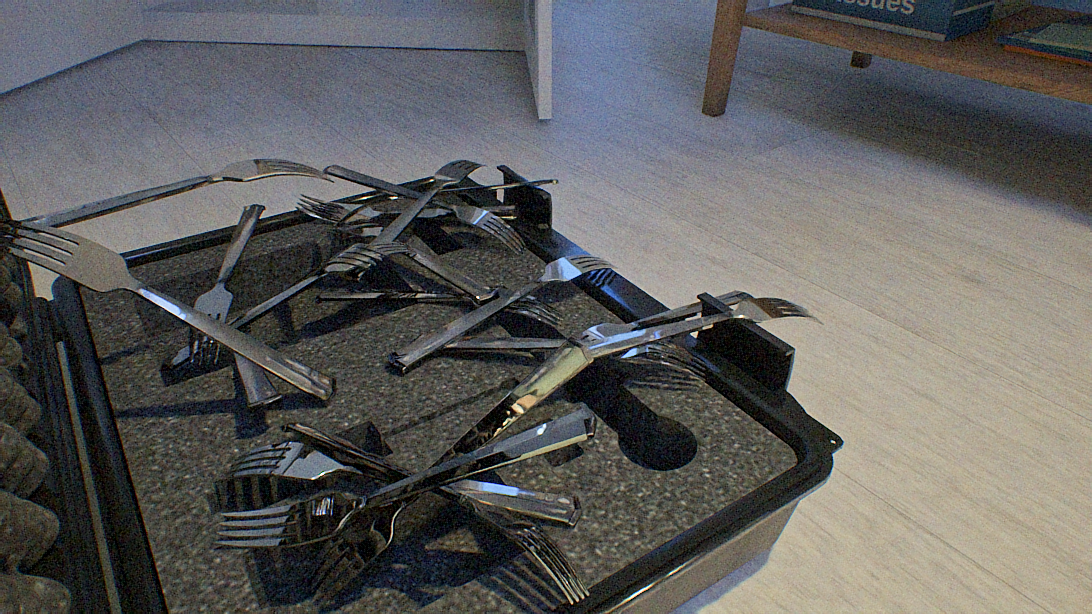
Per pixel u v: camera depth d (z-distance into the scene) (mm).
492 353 512
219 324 429
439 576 416
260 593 393
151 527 387
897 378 600
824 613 424
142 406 466
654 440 471
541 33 1012
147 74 1299
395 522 388
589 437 353
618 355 472
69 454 416
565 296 572
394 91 1220
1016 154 994
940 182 919
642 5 1766
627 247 781
